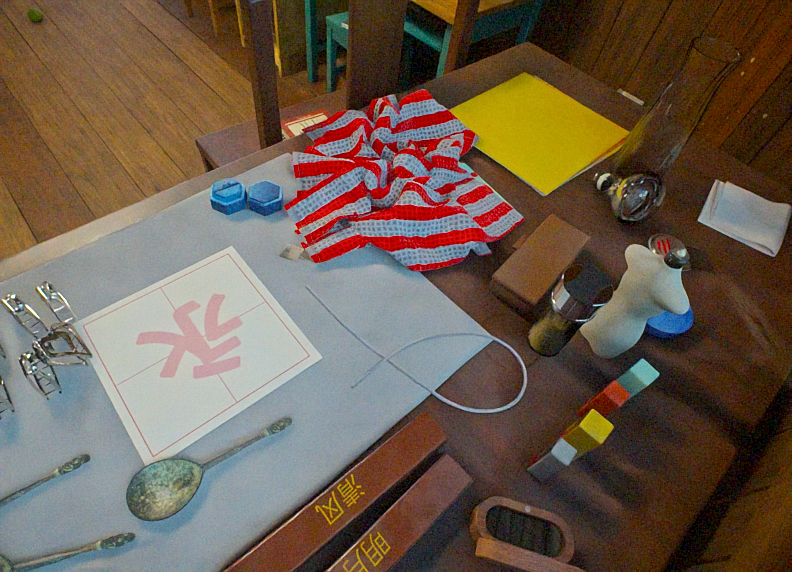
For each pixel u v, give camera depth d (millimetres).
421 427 441
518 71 895
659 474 455
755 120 1384
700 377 524
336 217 579
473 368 508
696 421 492
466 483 414
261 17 633
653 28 1471
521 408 485
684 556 466
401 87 2015
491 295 568
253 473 423
